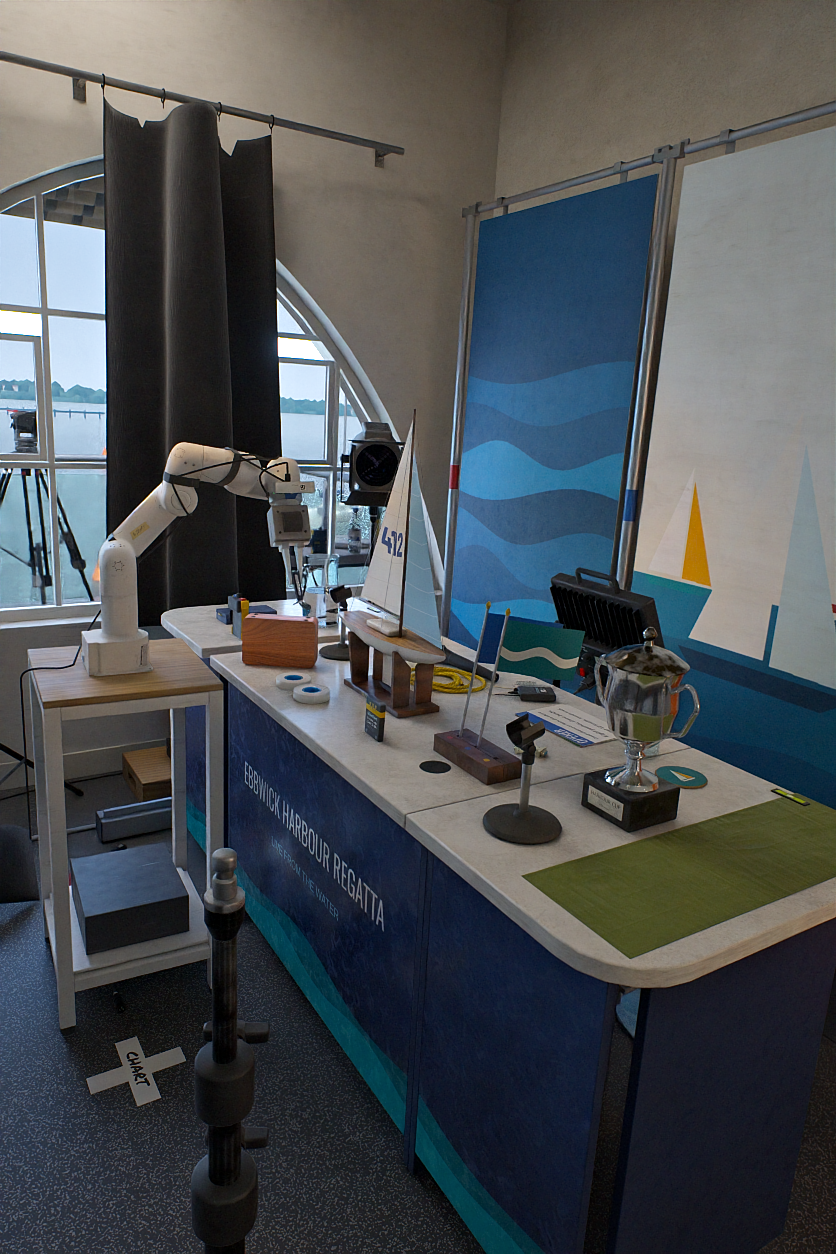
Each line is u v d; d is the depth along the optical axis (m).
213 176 2.737
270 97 3.008
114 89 2.751
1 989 2.046
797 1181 1.638
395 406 3.552
